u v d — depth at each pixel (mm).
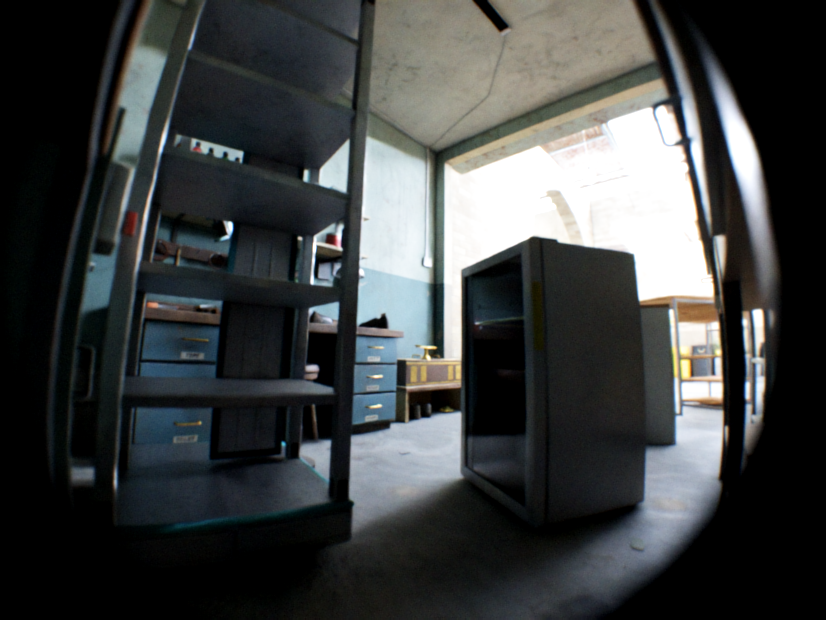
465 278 1476
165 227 1867
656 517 908
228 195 916
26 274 329
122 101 1746
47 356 292
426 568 739
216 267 1962
